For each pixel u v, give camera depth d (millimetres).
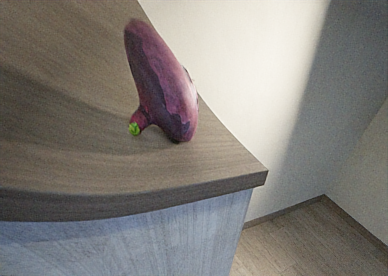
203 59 733
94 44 383
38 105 285
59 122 282
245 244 1503
